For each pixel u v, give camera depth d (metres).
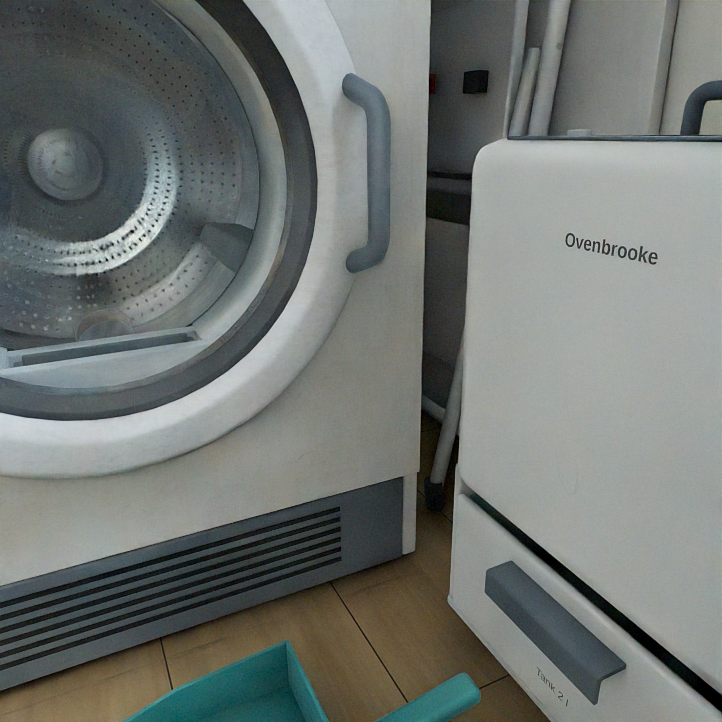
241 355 0.513
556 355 0.420
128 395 0.494
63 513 0.529
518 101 0.691
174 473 0.562
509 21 0.683
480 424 0.517
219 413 0.512
